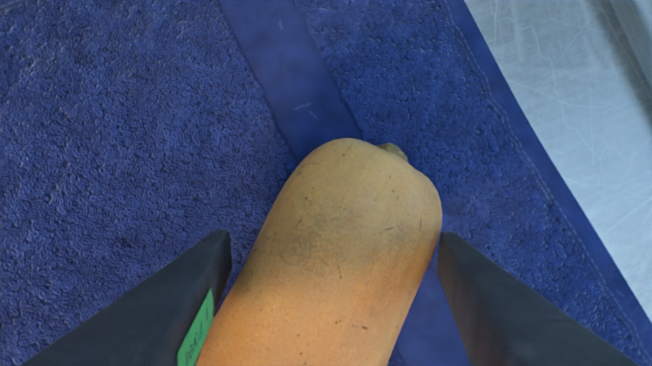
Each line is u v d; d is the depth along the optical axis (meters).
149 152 0.159
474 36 0.176
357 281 0.112
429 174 0.167
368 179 0.118
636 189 0.178
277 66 0.167
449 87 0.172
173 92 0.162
